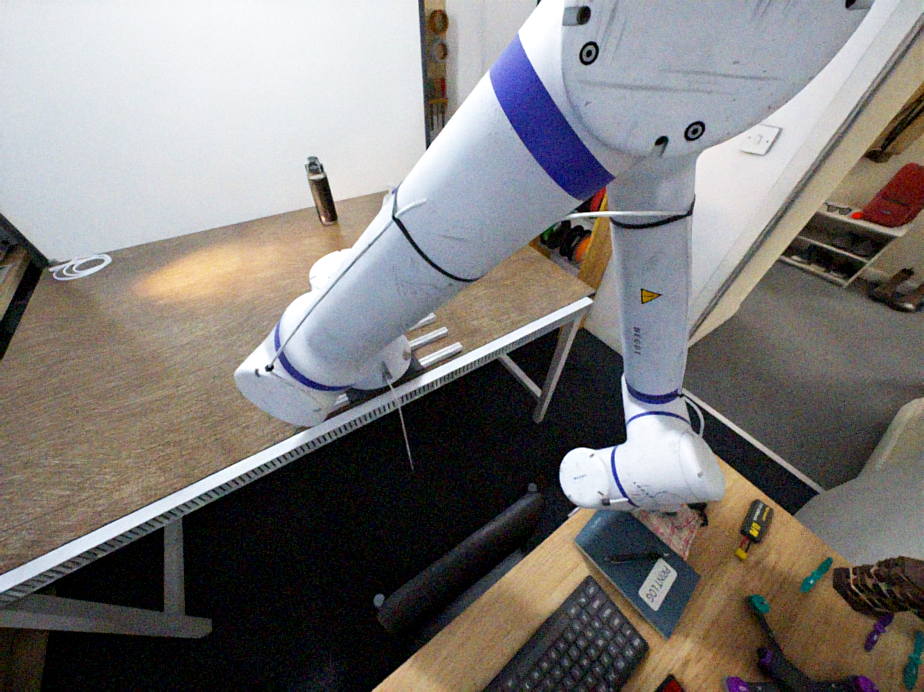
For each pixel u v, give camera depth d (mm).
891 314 2402
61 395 799
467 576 696
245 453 699
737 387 1924
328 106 1360
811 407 1831
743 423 1757
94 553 596
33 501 629
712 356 2096
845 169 1612
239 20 1088
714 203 1379
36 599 670
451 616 847
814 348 2153
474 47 2073
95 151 1093
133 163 1158
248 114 1242
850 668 586
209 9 1040
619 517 745
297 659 1108
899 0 865
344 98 1373
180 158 1215
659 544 708
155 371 854
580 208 1711
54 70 956
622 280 431
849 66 970
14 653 973
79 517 610
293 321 449
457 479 1536
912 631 622
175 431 734
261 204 1446
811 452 1644
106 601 1212
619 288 449
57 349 905
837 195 2672
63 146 1050
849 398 1876
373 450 1633
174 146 1187
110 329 962
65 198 1121
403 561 1307
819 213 2555
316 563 1300
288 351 440
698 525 731
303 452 742
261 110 1255
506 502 1466
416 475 1547
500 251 274
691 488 460
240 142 1279
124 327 969
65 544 582
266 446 711
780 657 568
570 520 752
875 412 1812
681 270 394
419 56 1425
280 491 1491
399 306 336
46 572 560
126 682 1067
